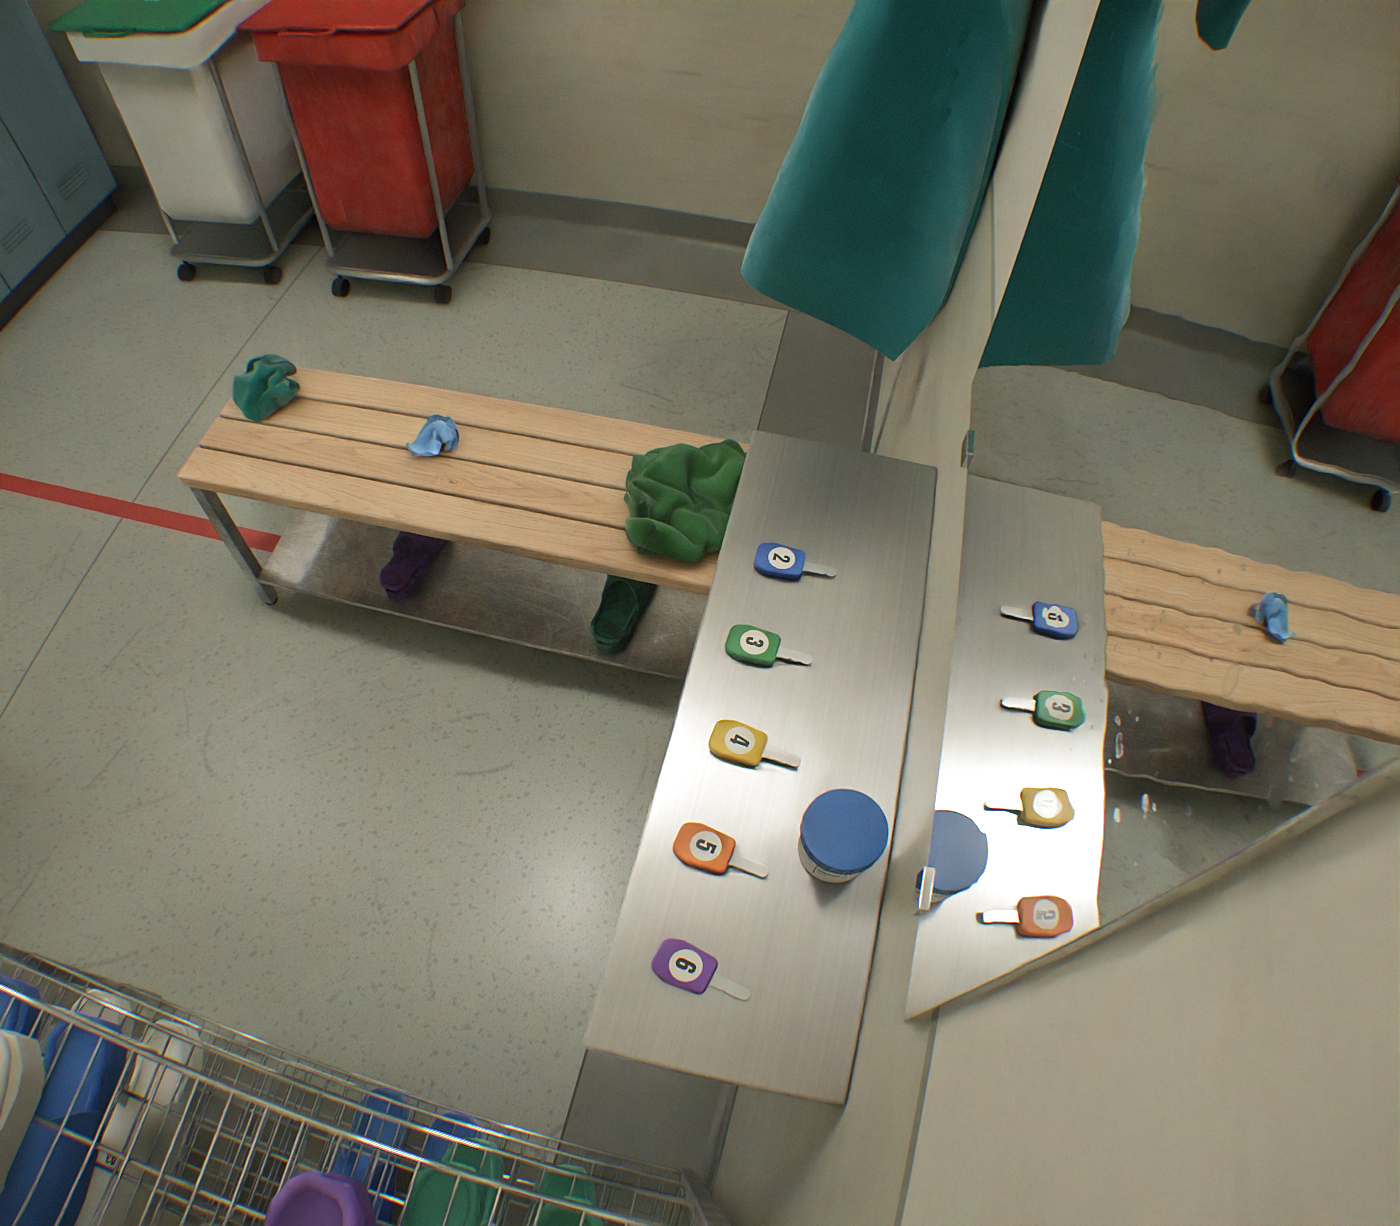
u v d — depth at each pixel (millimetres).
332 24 1735
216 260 2450
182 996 1466
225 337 2418
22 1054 547
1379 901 126
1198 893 189
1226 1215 139
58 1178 696
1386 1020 117
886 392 1715
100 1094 758
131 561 1989
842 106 828
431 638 1892
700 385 2309
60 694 1792
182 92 1990
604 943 1560
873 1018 513
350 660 1860
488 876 1621
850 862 555
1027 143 601
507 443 1594
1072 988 246
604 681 1846
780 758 636
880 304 1019
